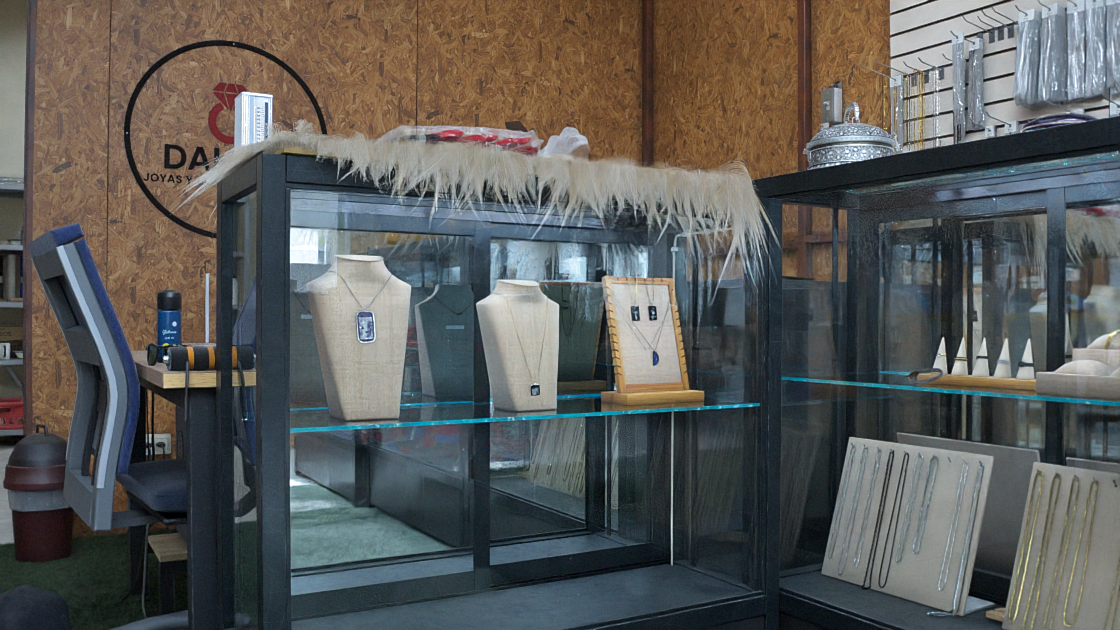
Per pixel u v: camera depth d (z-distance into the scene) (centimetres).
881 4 340.8
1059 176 167.3
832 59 361.9
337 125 387.7
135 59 347.9
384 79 397.8
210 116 361.8
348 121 390.1
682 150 443.7
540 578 195.6
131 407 187.5
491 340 168.9
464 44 416.3
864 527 194.0
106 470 184.9
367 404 151.9
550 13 438.3
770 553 184.3
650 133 462.8
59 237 179.4
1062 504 159.9
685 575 199.9
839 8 358.5
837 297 207.2
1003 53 293.6
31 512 301.7
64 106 335.9
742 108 407.1
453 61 413.7
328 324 151.3
